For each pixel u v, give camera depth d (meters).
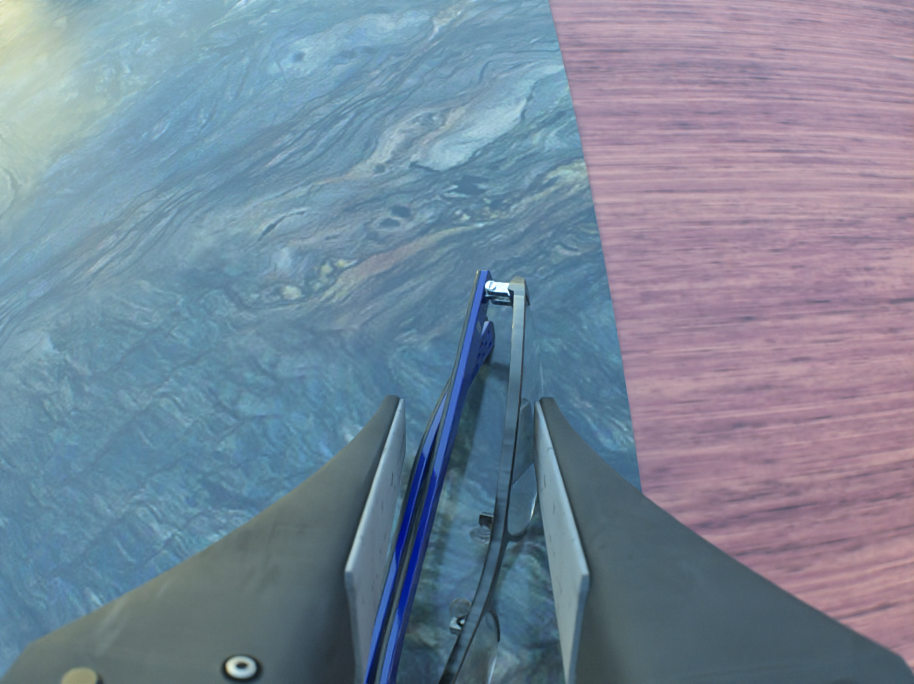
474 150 0.221
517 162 0.217
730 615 0.073
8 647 0.152
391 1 0.263
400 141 0.224
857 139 0.221
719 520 0.163
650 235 0.204
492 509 0.167
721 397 0.178
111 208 0.220
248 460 0.176
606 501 0.104
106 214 0.219
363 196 0.214
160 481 0.174
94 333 0.197
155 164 0.228
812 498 0.164
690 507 0.165
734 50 0.244
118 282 0.205
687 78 0.236
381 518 0.116
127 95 0.248
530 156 0.218
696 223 0.205
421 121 0.228
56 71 0.262
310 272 0.202
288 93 0.239
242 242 0.209
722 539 0.161
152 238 0.212
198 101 0.242
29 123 0.247
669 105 0.229
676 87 0.234
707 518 0.164
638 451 0.173
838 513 0.161
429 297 0.196
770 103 0.229
